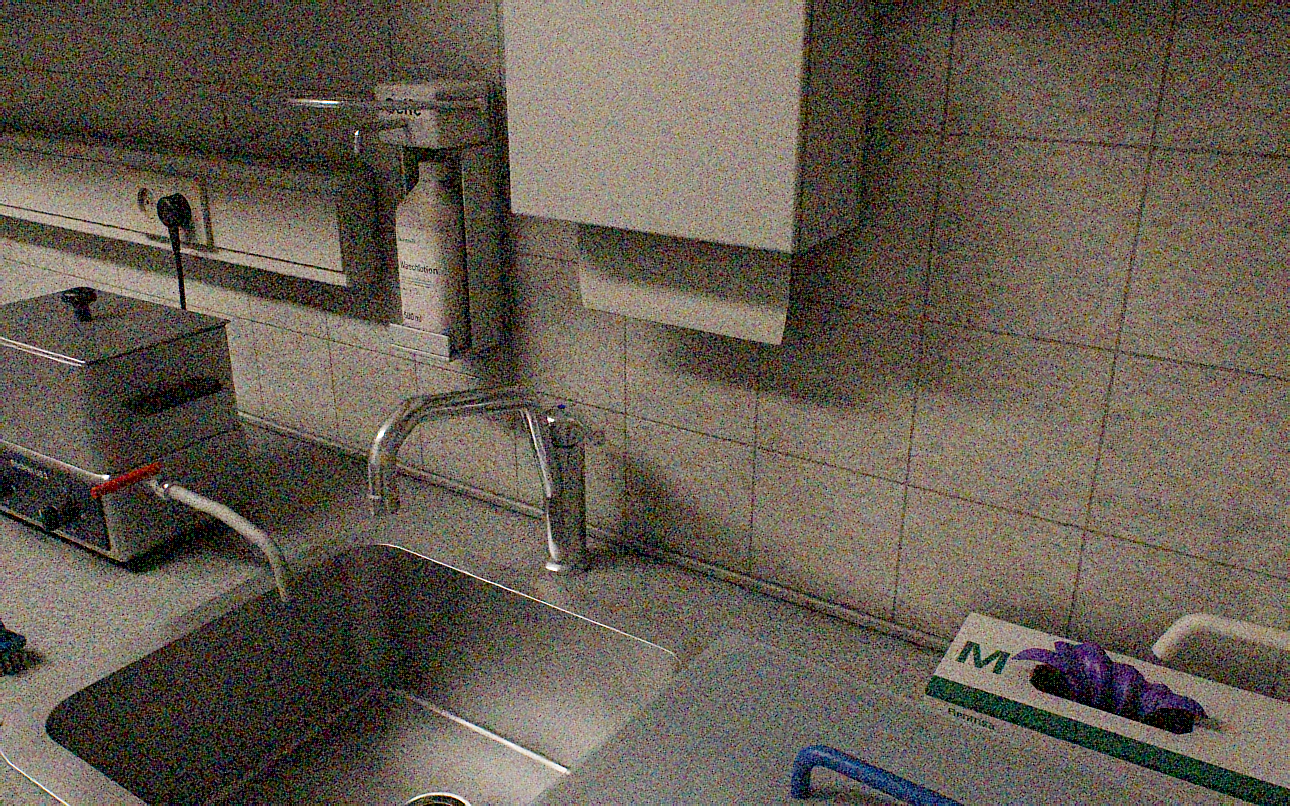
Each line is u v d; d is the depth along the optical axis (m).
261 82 1.246
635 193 0.847
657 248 0.922
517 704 1.085
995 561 0.903
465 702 1.132
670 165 0.821
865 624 0.986
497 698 1.100
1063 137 0.773
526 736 1.090
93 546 1.087
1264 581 0.786
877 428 0.928
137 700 0.942
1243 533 0.784
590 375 1.095
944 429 0.893
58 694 0.888
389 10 1.101
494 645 1.082
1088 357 0.809
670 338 1.024
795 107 0.750
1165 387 0.785
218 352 1.116
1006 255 0.821
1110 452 0.821
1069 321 0.809
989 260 0.830
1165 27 0.717
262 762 1.072
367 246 1.198
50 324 1.106
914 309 0.876
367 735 1.118
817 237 0.815
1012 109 0.787
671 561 1.098
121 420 1.034
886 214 0.866
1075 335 0.810
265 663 1.056
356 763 1.077
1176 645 0.494
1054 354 0.823
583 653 1.012
